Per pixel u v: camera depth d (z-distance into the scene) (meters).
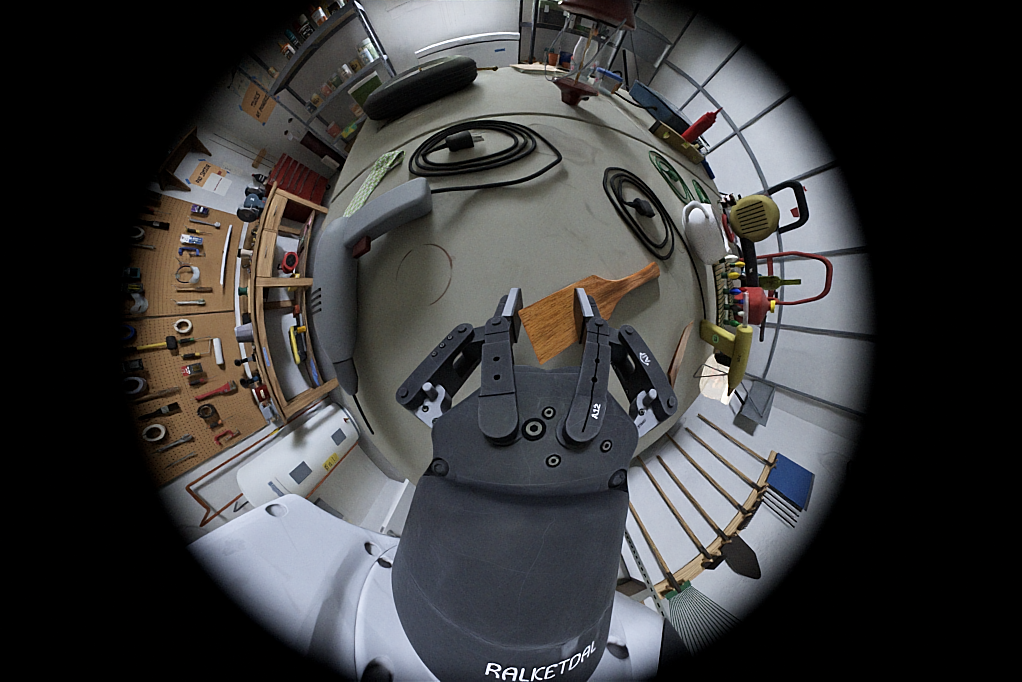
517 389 0.064
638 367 0.057
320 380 0.817
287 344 0.596
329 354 0.105
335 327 0.105
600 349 0.062
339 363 0.116
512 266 0.141
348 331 0.124
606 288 0.131
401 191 0.095
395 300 0.150
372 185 0.117
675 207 0.092
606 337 0.072
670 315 0.137
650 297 0.136
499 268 0.142
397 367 0.162
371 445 1.201
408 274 0.146
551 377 0.065
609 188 0.114
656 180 0.085
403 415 0.174
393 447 0.192
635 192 0.107
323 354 1.030
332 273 0.093
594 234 0.131
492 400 0.053
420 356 0.158
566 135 0.092
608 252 0.133
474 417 0.057
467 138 0.088
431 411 0.068
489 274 0.143
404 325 0.154
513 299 0.113
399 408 0.172
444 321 0.152
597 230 0.129
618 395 0.158
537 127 0.092
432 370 0.077
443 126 0.094
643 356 0.057
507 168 0.120
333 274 0.094
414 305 0.150
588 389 0.051
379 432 0.187
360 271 0.146
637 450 0.180
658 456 0.669
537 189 0.125
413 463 0.196
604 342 0.070
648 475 0.574
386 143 0.092
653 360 0.053
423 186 0.098
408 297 0.149
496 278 0.144
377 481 1.115
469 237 0.138
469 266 0.143
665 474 0.413
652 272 0.120
